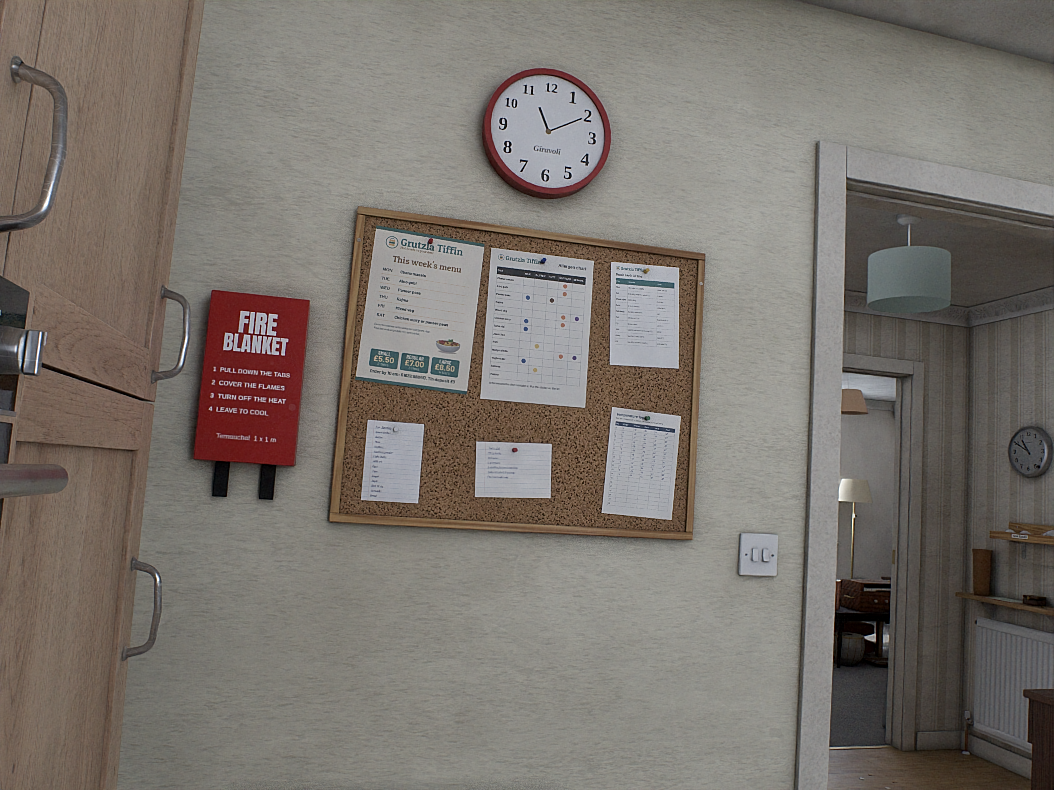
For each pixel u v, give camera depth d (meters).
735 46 1.769
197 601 1.421
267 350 1.440
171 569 1.416
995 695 4.111
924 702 4.332
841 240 1.771
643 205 1.684
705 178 1.723
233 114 1.506
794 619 1.685
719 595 1.650
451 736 1.503
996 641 4.141
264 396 1.433
